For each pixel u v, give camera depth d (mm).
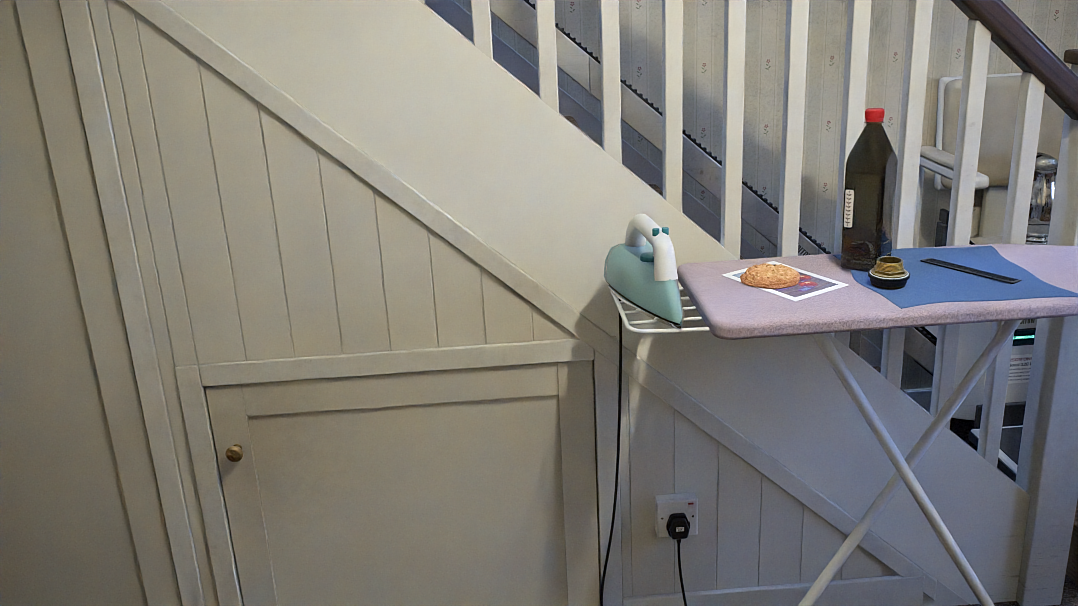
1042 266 1687
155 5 1630
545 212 1803
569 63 2416
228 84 1687
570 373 1913
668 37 1713
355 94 1710
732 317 1528
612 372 1909
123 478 1927
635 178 1792
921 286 1619
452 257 1817
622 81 2481
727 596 2100
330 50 1682
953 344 1950
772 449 2001
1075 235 1858
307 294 1823
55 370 1851
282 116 1704
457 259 1819
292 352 1860
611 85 1735
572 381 1919
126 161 1720
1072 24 2648
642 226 1637
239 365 1855
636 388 1932
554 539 2047
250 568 2014
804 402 1970
